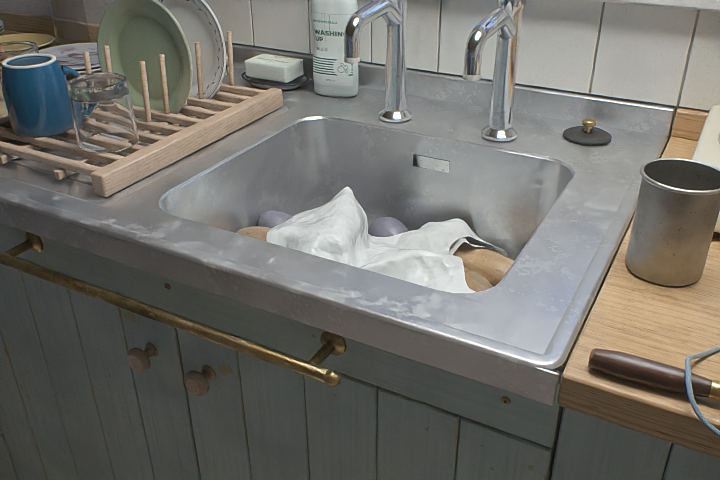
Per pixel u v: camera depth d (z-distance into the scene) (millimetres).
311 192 1170
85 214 835
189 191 921
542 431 663
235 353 837
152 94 1108
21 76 948
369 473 813
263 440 886
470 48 859
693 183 705
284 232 949
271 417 857
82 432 1110
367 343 674
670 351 606
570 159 968
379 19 1189
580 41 1049
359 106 1165
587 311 662
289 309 705
